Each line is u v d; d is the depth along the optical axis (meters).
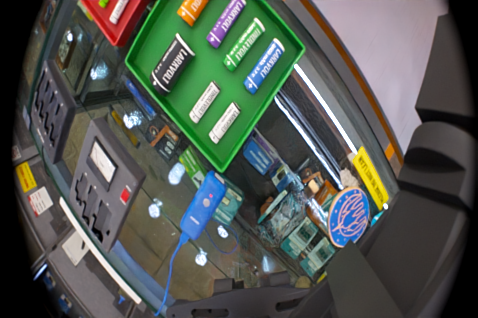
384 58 0.374
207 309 0.164
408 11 0.349
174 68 0.251
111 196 0.283
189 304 0.151
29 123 0.290
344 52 0.399
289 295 0.151
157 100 0.264
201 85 0.285
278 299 0.151
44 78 0.253
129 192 0.281
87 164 0.266
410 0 0.342
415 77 0.379
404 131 0.403
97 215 0.300
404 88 0.385
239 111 0.281
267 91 0.287
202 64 0.280
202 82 0.284
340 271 0.054
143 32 0.253
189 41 0.274
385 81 0.384
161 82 0.252
